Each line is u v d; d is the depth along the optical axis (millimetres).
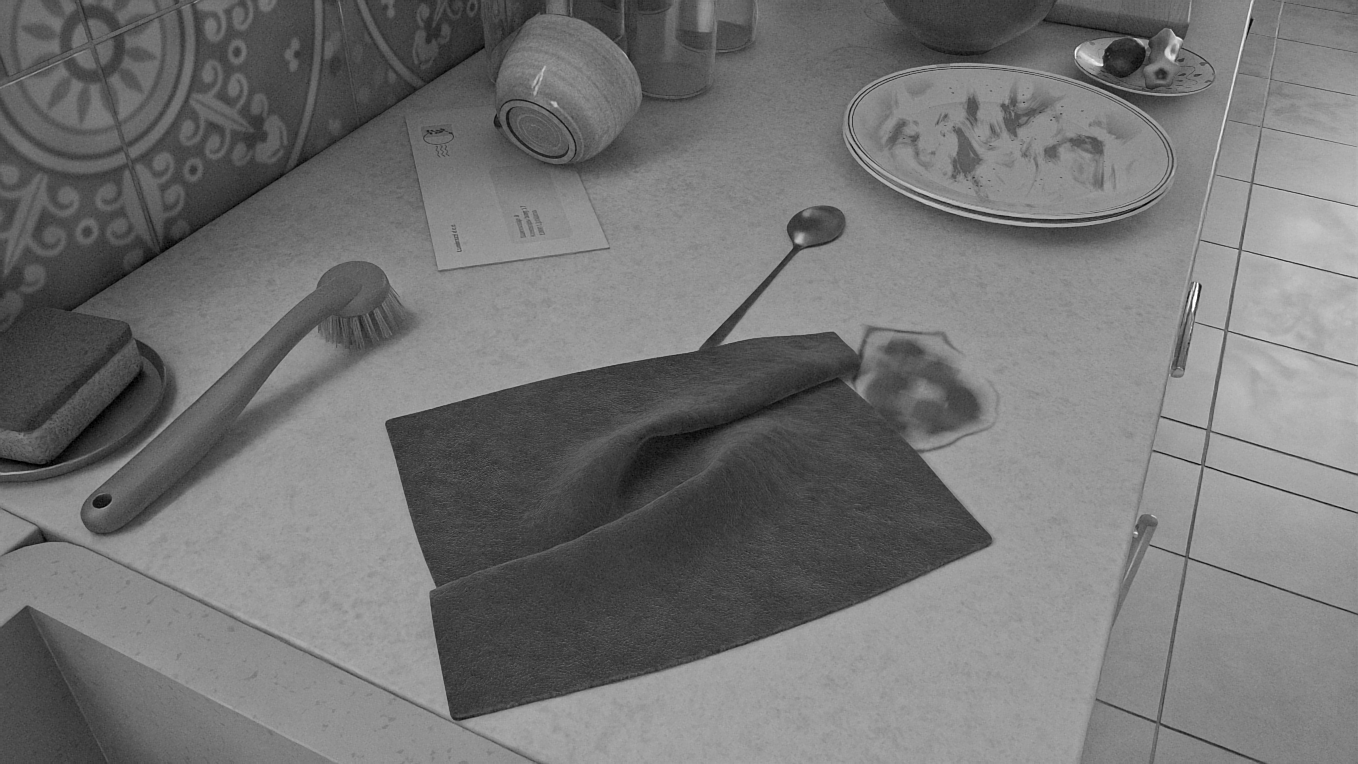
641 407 594
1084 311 679
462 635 474
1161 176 757
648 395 603
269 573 505
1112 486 562
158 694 474
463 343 639
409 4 857
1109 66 924
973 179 776
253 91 738
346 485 549
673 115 868
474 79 909
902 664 475
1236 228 2486
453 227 732
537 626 481
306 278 685
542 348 637
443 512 534
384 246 715
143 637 472
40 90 599
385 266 698
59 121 615
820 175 800
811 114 875
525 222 739
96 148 642
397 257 706
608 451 540
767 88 910
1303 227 2496
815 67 943
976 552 525
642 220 747
